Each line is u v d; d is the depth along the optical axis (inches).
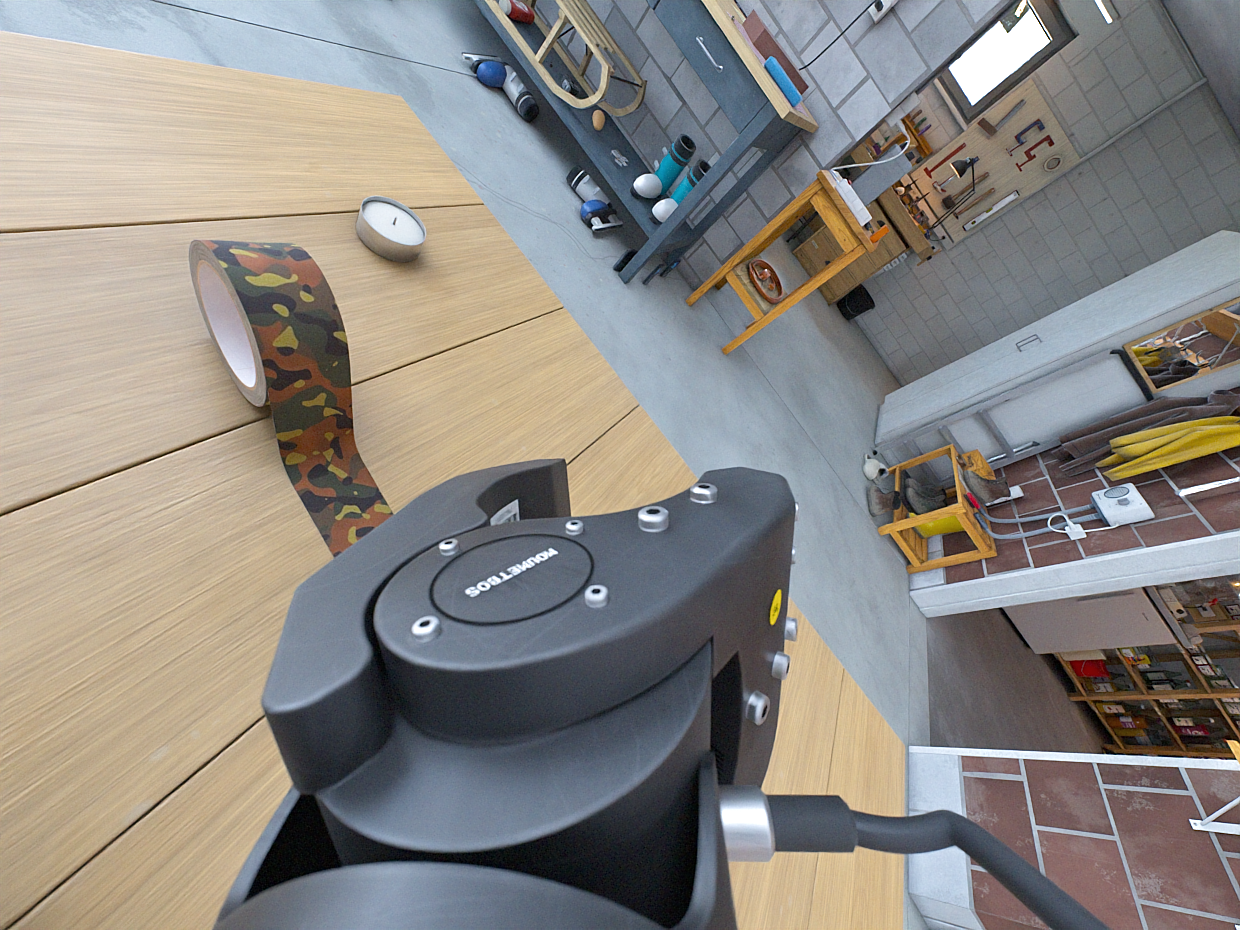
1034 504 99.14
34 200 7.10
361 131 12.21
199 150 9.13
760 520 3.40
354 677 2.05
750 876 10.23
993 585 90.50
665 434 67.23
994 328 165.01
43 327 6.56
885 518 111.83
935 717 84.44
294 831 2.40
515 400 11.70
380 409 9.28
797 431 99.47
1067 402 104.37
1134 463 83.32
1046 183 140.14
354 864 2.03
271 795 6.06
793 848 3.01
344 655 2.18
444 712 2.17
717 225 86.98
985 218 150.91
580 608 2.44
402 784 2.05
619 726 2.29
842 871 12.10
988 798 61.60
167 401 7.11
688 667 2.65
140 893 5.11
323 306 6.87
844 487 103.25
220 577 6.65
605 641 2.22
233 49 46.89
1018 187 143.57
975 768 65.48
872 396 153.18
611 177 72.78
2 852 4.69
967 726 91.71
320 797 2.01
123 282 7.40
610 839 1.99
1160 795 51.50
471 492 4.28
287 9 54.24
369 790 2.03
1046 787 58.58
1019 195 143.45
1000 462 114.47
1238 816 46.74
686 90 78.72
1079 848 52.22
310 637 2.32
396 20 67.68
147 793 5.42
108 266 7.36
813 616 72.22
